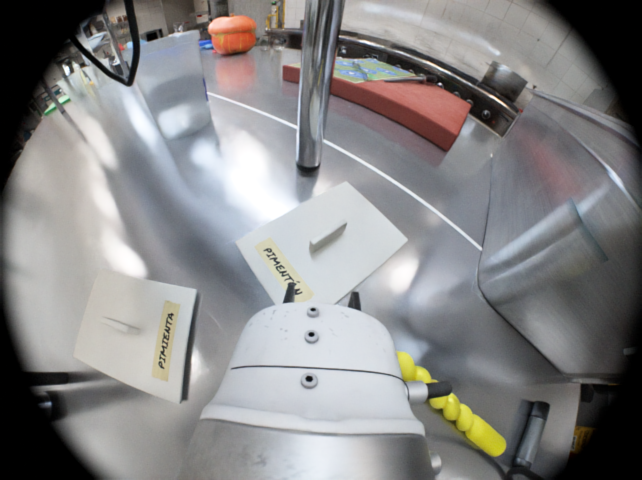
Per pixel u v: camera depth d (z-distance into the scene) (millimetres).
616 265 54
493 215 232
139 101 364
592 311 79
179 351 119
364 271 177
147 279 148
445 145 326
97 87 550
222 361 129
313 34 104
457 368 144
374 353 63
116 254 152
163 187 205
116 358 100
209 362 126
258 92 375
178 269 159
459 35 1148
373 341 69
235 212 199
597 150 62
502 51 995
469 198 270
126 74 564
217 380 120
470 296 184
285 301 99
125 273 145
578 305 89
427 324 164
